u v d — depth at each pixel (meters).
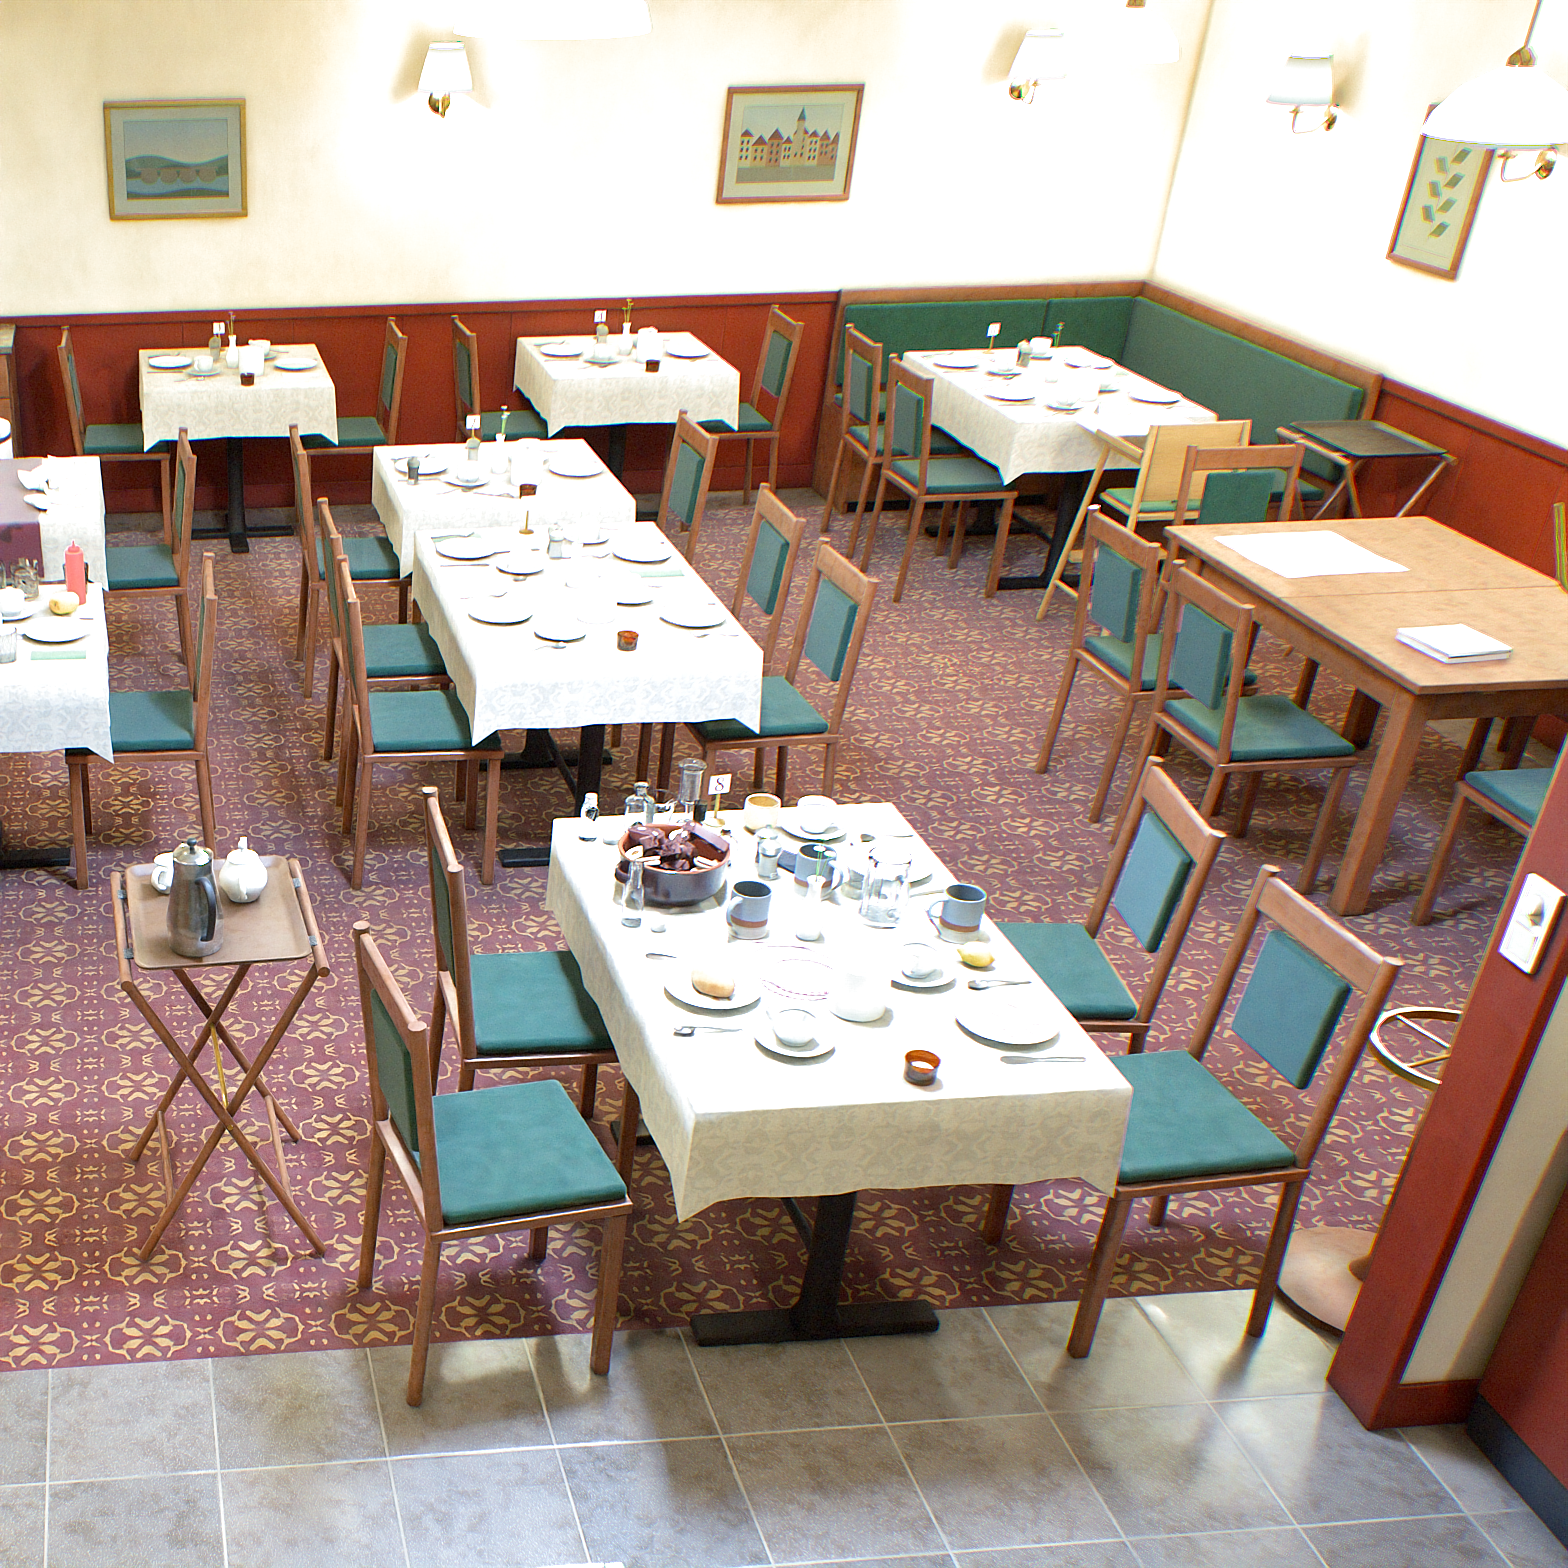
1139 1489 3.577
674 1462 3.653
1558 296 6.314
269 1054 3.931
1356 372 7.284
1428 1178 3.480
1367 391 7.226
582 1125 3.796
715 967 3.670
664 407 8.082
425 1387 3.840
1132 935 5.385
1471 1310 3.567
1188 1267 4.131
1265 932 5.390
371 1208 3.996
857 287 8.697
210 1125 4.640
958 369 8.030
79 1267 4.180
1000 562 7.718
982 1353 3.905
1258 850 5.827
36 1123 4.657
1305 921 3.679
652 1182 4.419
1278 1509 3.530
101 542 6.399
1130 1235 4.229
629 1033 3.765
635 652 5.259
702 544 8.448
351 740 5.836
